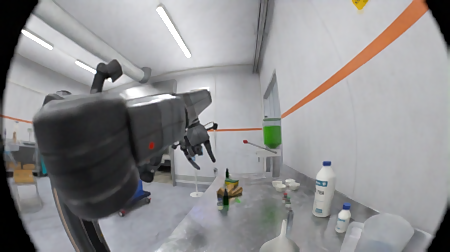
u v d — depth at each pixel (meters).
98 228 0.305
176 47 2.481
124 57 2.122
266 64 2.294
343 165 0.490
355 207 0.286
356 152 0.405
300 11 0.683
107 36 1.471
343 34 0.371
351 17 0.272
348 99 0.453
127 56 2.345
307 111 0.912
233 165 3.130
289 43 1.071
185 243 0.295
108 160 0.067
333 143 0.591
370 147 0.321
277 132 1.054
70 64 1.510
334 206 0.418
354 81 0.392
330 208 0.370
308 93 0.870
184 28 1.952
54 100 0.092
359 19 0.235
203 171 3.171
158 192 2.545
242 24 1.959
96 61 2.023
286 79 1.327
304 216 0.417
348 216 0.245
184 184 3.166
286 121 1.438
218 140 3.229
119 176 0.077
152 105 0.134
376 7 0.120
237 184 0.960
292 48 1.027
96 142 0.059
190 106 0.248
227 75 3.409
